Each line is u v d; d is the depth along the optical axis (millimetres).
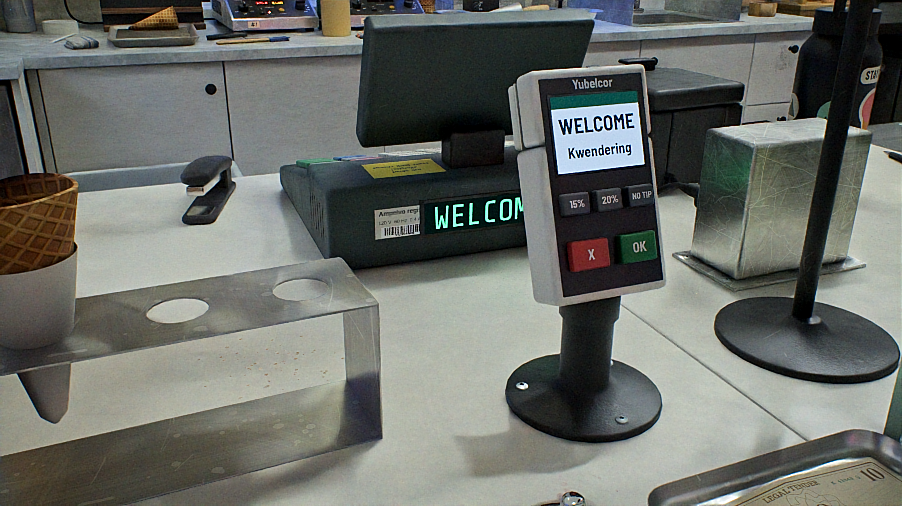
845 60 579
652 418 544
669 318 695
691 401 573
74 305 452
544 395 564
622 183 518
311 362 620
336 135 2384
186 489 481
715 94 1007
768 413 562
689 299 730
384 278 769
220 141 2261
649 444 525
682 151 1016
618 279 518
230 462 502
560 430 530
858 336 648
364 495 476
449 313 700
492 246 819
